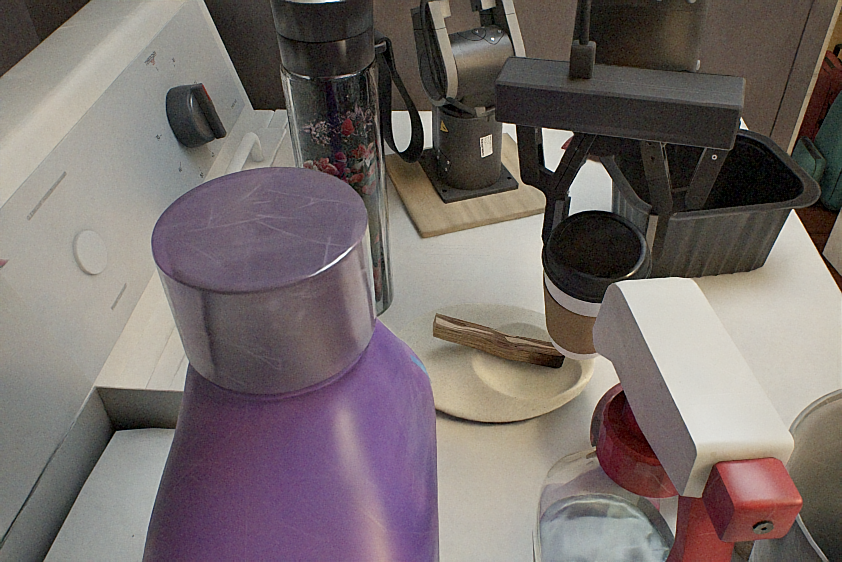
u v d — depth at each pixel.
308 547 0.240
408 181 0.750
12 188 0.487
